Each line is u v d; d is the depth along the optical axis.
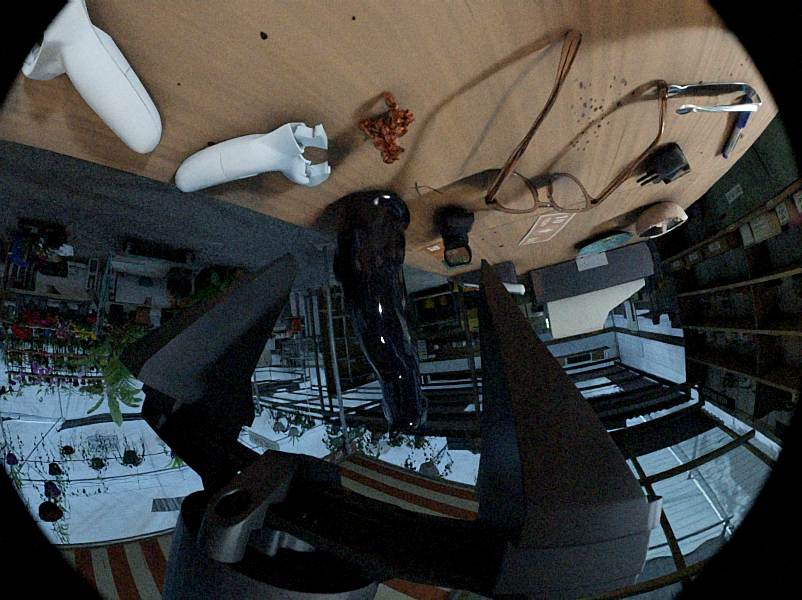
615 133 0.142
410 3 0.068
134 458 1.841
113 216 1.207
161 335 0.063
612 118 0.126
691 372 1.174
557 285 0.655
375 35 0.084
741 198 0.385
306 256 2.911
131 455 1.824
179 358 0.064
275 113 0.121
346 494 0.052
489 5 0.066
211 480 0.050
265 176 0.176
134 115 0.065
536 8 0.062
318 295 4.678
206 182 0.129
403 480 1.439
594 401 2.518
